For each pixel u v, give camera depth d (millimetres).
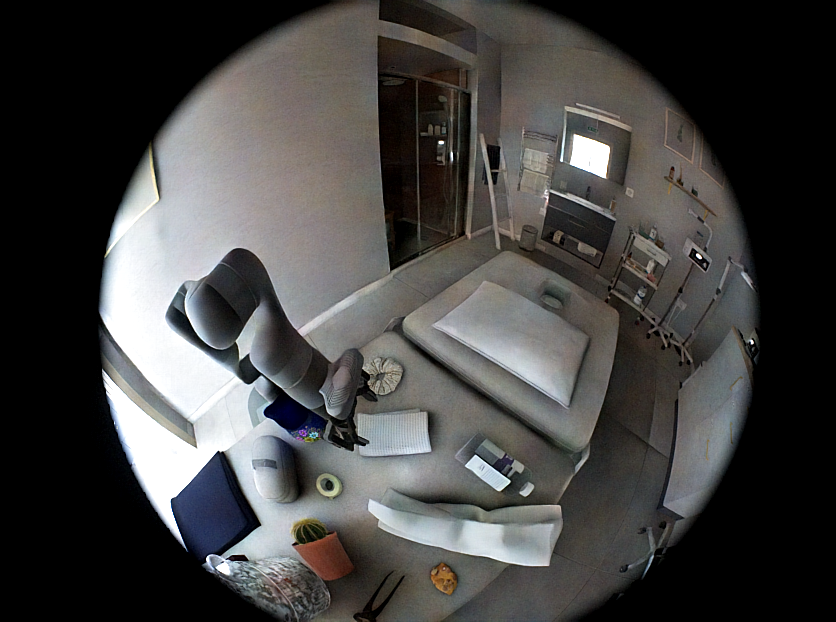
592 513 592
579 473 789
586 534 509
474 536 242
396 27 437
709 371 523
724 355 385
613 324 702
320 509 309
